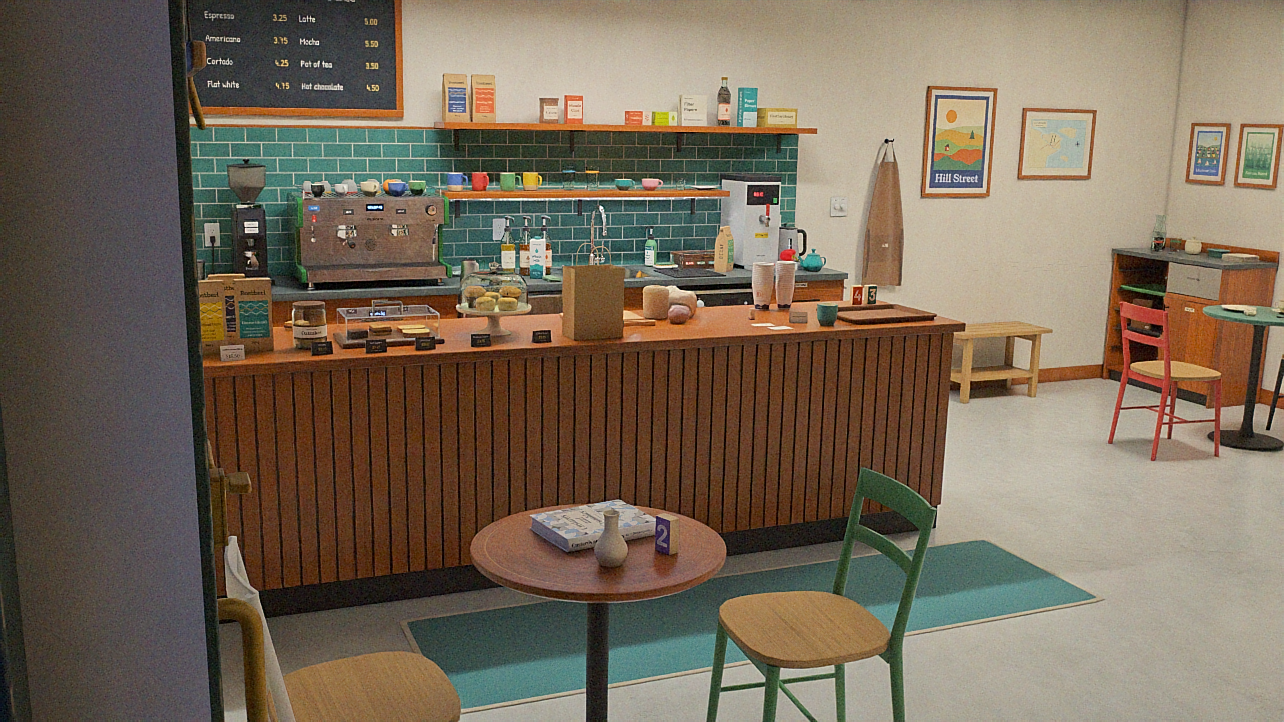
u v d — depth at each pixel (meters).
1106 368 8.252
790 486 4.783
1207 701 3.615
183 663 0.616
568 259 6.628
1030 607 4.300
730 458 4.649
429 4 6.075
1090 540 5.025
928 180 7.436
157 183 0.566
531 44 6.318
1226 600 4.401
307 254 5.715
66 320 0.562
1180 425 7.016
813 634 2.979
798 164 7.073
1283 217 7.386
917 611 4.249
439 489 4.215
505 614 4.159
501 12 6.223
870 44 7.100
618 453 4.458
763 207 6.670
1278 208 7.415
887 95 7.214
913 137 7.344
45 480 0.573
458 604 4.247
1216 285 7.332
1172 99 8.080
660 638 3.992
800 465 4.781
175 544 0.603
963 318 7.764
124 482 0.587
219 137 5.808
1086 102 7.803
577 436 4.380
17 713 0.538
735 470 4.669
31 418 0.565
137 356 0.578
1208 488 5.785
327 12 5.878
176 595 0.608
